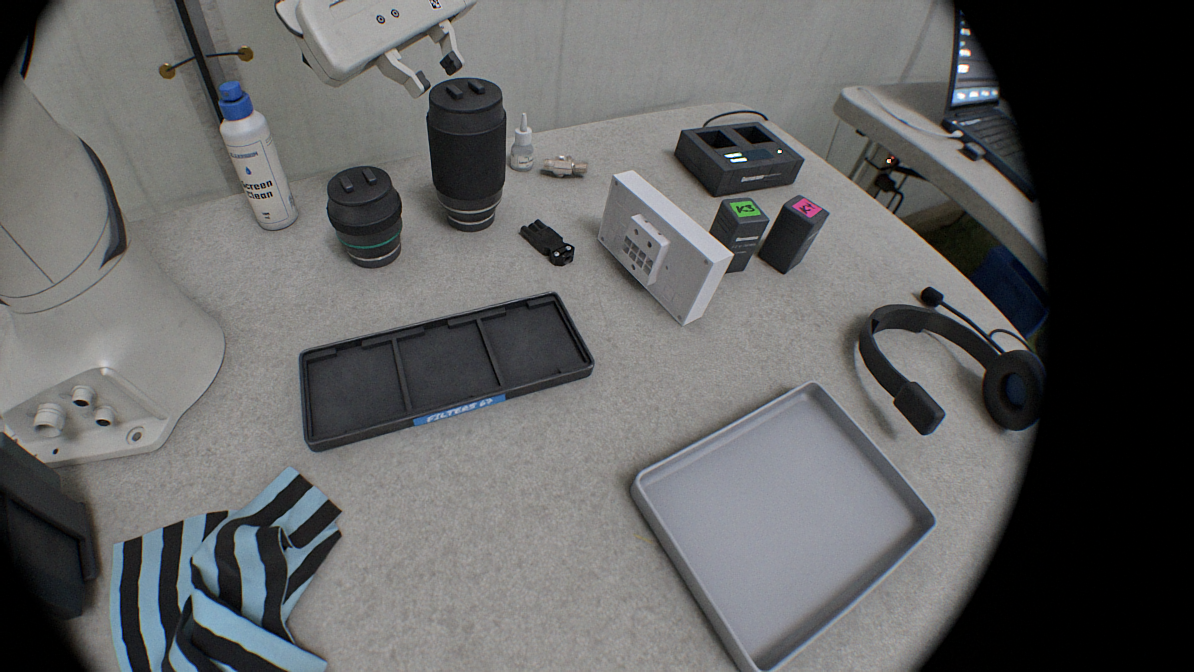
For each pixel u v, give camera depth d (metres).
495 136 0.462
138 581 0.303
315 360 0.422
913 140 0.745
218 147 0.633
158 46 0.516
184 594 0.300
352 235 0.469
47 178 0.247
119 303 0.322
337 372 0.417
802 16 0.822
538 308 0.468
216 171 0.657
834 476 0.359
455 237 0.547
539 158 0.657
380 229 0.467
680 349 0.447
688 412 0.403
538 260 0.523
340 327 0.459
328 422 0.385
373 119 0.694
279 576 0.310
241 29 0.542
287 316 0.467
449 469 0.369
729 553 0.323
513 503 0.352
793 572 0.313
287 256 0.523
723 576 0.313
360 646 0.288
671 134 0.708
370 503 0.350
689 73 0.834
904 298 0.495
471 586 0.315
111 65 0.507
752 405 0.408
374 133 0.710
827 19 0.845
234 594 0.301
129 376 0.339
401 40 0.419
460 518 0.345
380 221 0.461
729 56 0.836
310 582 0.313
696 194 0.608
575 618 0.302
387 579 0.316
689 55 0.805
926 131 0.756
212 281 0.497
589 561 0.326
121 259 0.317
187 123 0.595
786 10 0.801
